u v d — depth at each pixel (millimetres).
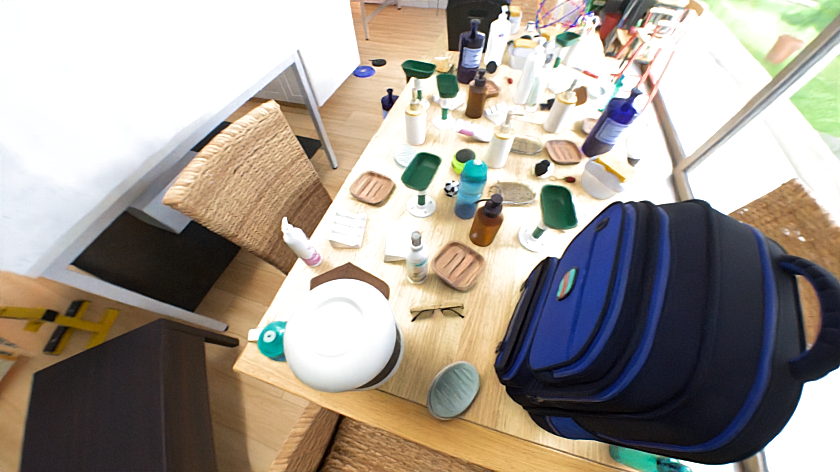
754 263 233
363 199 782
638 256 279
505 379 462
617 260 282
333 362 294
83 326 1196
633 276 267
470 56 1050
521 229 741
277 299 644
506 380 463
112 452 678
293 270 686
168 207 1269
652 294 247
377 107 2340
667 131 2123
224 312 1369
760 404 190
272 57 1102
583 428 356
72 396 749
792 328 205
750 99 1359
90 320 1341
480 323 611
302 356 297
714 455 214
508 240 729
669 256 258
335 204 801
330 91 2275
